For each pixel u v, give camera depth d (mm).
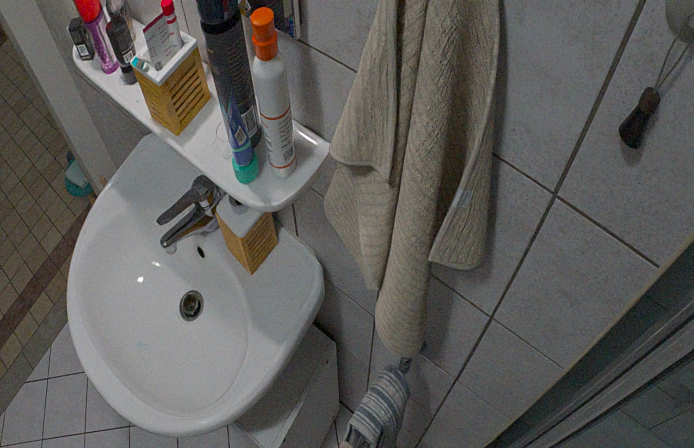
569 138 384
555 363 608
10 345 1669
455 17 345
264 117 534
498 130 435
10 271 1836
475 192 436
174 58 594
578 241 447
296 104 635
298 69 583
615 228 404
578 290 490
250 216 819
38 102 2357
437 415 1044
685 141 307
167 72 583
